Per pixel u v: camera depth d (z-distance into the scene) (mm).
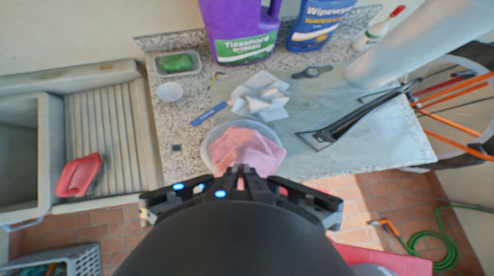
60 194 404
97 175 486
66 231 1198
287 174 389
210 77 448
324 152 399
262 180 117
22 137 703
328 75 441
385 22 371
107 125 517
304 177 390
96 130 518
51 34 382
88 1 324
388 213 1195
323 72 435
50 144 480
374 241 1160
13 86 480
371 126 411
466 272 1112
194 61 454
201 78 448
